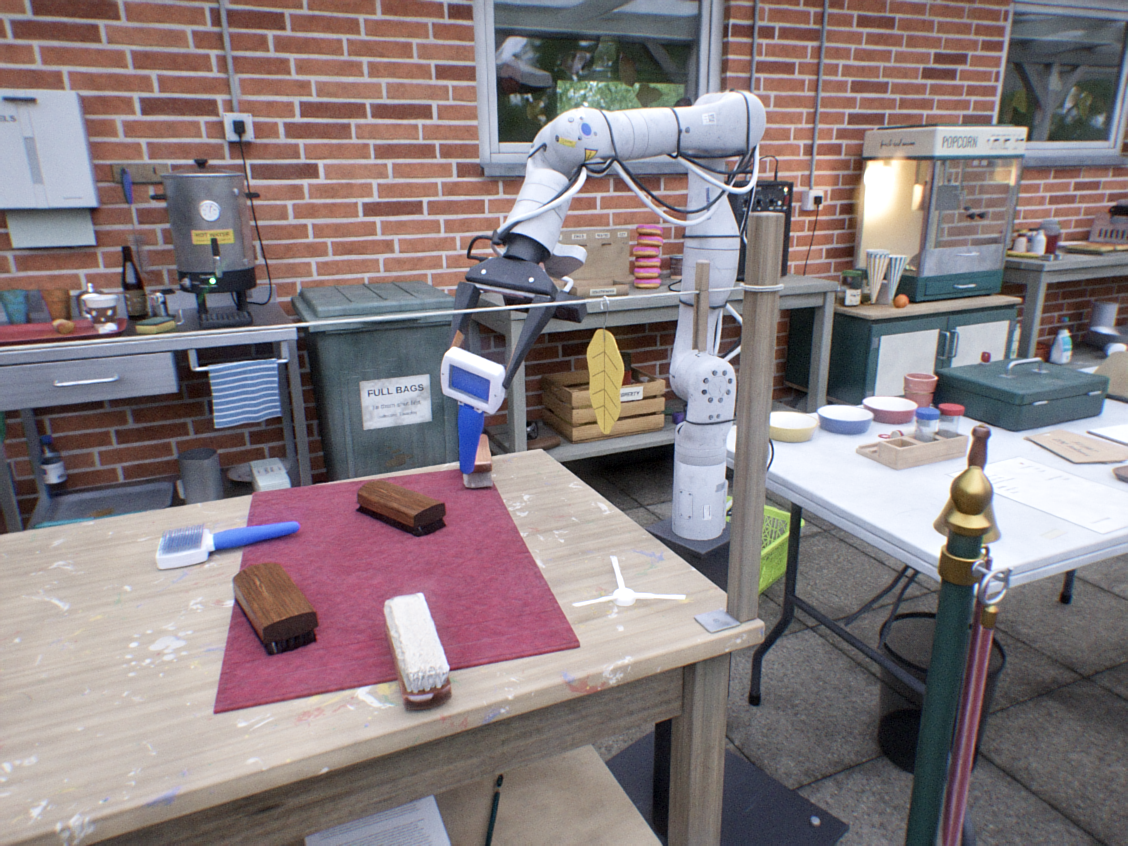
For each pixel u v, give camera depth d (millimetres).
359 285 2860
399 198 2996
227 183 2481
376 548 1250
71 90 2505
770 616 2492
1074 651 2309
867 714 2052
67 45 2472
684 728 1110
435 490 1469
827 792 1801
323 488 1485
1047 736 1973
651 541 1276
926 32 3784
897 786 1818
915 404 1928
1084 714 2050
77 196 2477
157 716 883
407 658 895
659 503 3332
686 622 1051
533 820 1378
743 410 973
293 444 3017
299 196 2850
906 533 1343
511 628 1032
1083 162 4396
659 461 3786
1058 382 1872
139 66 2557
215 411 2367
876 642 2356
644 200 1177
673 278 3376
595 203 3323
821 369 3364
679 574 1173
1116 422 1894
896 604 1698
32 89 2367
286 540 1280
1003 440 1780
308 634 1008
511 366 1030
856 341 3449
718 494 1451
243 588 1056
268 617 984
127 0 2503
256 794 873
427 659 890
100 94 2538
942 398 1988
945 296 3623
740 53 3413
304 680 933
